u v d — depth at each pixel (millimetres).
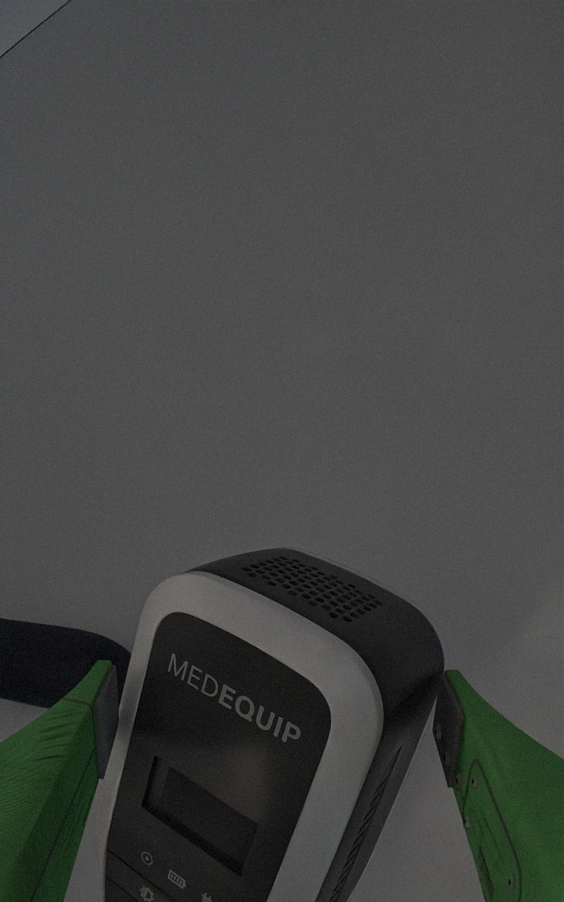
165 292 569
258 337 544
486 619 447
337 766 148
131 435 521
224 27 703
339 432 508
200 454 510
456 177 592
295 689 151
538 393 506
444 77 645
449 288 548
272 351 538
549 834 112
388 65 658
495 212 574
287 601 163
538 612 446
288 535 481
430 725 425
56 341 560
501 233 565
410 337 533
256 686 156
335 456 501
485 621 447
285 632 155
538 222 567
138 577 479
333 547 475
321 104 641
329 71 660
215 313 556
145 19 722
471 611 450
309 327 544
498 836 125
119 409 530
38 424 532
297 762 151
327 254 570
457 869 389
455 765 159
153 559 483
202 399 527
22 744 136
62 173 634
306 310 550
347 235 576
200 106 654
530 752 137
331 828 151
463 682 169
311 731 149
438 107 629
